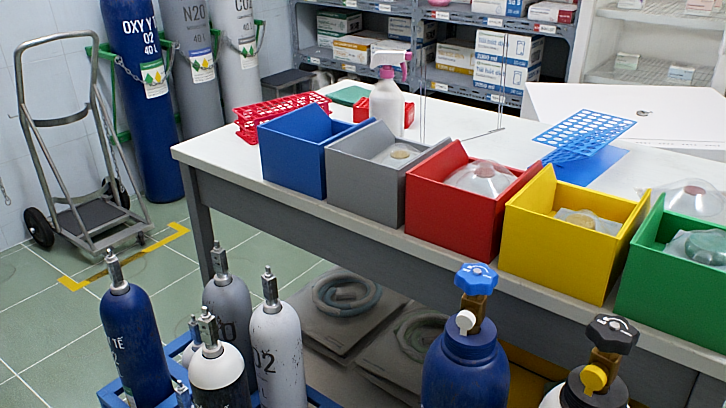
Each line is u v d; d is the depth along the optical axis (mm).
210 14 3022
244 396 1127
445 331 847
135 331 1262
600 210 1035
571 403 744
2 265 2509
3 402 1837
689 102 1988
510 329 988
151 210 2925
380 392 1574
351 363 1671
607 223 984
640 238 818
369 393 1571
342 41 3414
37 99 2538
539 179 968
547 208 1066
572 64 2446
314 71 3715
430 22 3292
